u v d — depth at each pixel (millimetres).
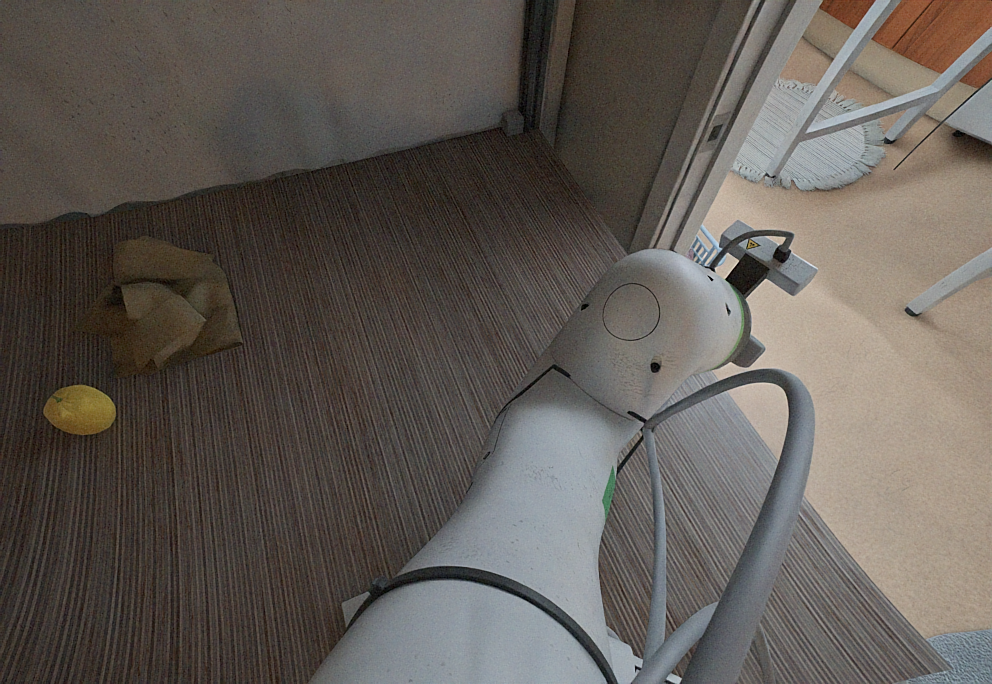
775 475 128
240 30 893
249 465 774
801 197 2303
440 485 759
